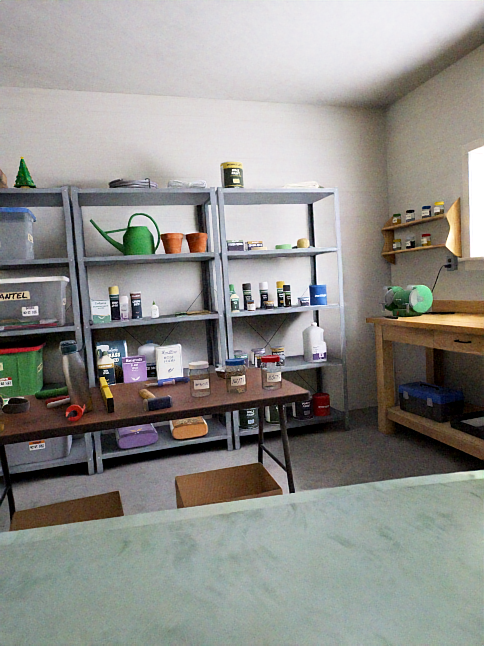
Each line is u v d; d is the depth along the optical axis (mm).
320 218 3809
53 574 402
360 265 3946
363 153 3892
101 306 2944
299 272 3781
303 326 3820
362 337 3993
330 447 3137
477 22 2653
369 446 3108
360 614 348
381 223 3984
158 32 2545
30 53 2677
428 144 3456
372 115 3896
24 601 364
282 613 349
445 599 366
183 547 449
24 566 415
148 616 345
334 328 3907
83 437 3326
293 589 379
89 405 1602
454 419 2744
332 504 551
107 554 436
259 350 3393
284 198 3435
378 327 3285
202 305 3555
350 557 429
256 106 3590
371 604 360
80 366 1577
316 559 426
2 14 2296
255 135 3602
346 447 3117
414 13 2521
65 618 343
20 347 2795
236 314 3150
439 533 476
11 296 2771
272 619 342
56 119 3173
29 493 2707
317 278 3833
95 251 3299
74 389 1571
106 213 3306
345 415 3447
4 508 2532
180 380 2044
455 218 3195
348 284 3922
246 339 3678
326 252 3484
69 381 1568
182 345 3527
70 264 2812
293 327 3794
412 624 337
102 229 3304
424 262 3612
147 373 3127
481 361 3141
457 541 459
